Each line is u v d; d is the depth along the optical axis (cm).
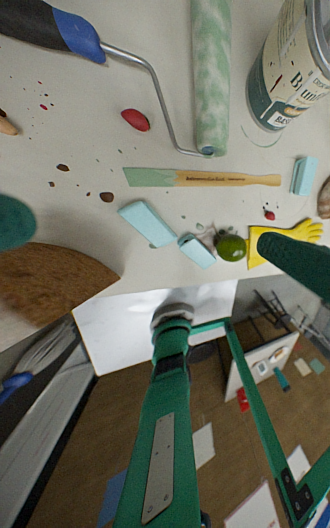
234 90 19.5
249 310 191.4
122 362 52.3
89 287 14.8
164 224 21.1
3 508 61.7
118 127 16.3
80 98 14.4
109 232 20.1
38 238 17.3
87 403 99.0
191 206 23.4
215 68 14.4
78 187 16.9
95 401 100.4
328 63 13.1
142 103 16.3
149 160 18.7
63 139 15.0
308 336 212.1
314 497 22.2
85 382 106.4
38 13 10.5
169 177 20.1
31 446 77.3
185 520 12.0
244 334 171.5
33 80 12.9
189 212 23.7
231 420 99.4
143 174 18.7
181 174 20.6
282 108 18.2
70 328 68.7
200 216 24.7
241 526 66.1
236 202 26.6
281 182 29.0
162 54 15.5
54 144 14.9
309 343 170.2
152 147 18.3
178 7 14.6
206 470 79.2
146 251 23.3
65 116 14.4
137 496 13.5
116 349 48.9
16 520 60.9
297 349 160.3
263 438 27.8
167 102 17.2
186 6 14.8
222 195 24.9
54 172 15.7
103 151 16.6
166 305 49.8
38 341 62.1
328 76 13.4
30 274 10.6
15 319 8.4
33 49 12.3
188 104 18.1
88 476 73.4
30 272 10.8
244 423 98.8
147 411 23.2
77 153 15.8
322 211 35.8
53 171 15.6
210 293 57.0
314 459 87.4
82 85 14.1
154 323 46.1
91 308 39.7
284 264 6.2
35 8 10.4
